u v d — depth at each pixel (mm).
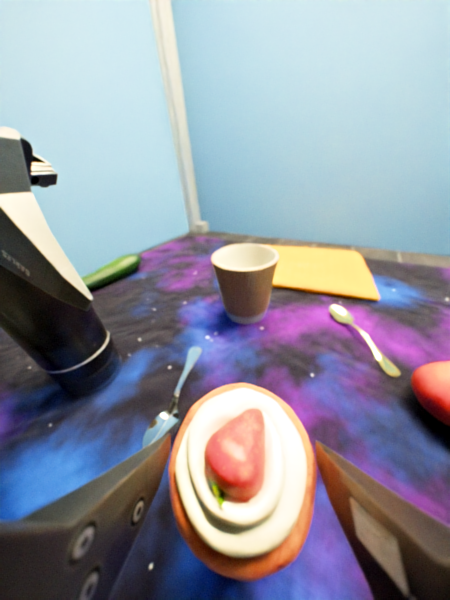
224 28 487
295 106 494
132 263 496
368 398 218
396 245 533
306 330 311
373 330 301
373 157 469
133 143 564
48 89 399
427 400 183
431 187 446
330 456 85
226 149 632
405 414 203
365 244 569
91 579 55
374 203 512
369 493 63
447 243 479
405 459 173
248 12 452
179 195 755
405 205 483
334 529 143
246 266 356
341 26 396
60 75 408
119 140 532
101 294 450
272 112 523
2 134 83
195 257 596
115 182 550
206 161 687
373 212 522
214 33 502
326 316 335
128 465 76
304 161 542
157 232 712
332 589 124
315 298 380
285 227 663
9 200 85
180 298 413
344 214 558
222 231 805
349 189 523
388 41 377
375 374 241
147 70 547
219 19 484
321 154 516
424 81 380
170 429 199
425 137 414
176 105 606
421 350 265
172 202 735
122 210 586
